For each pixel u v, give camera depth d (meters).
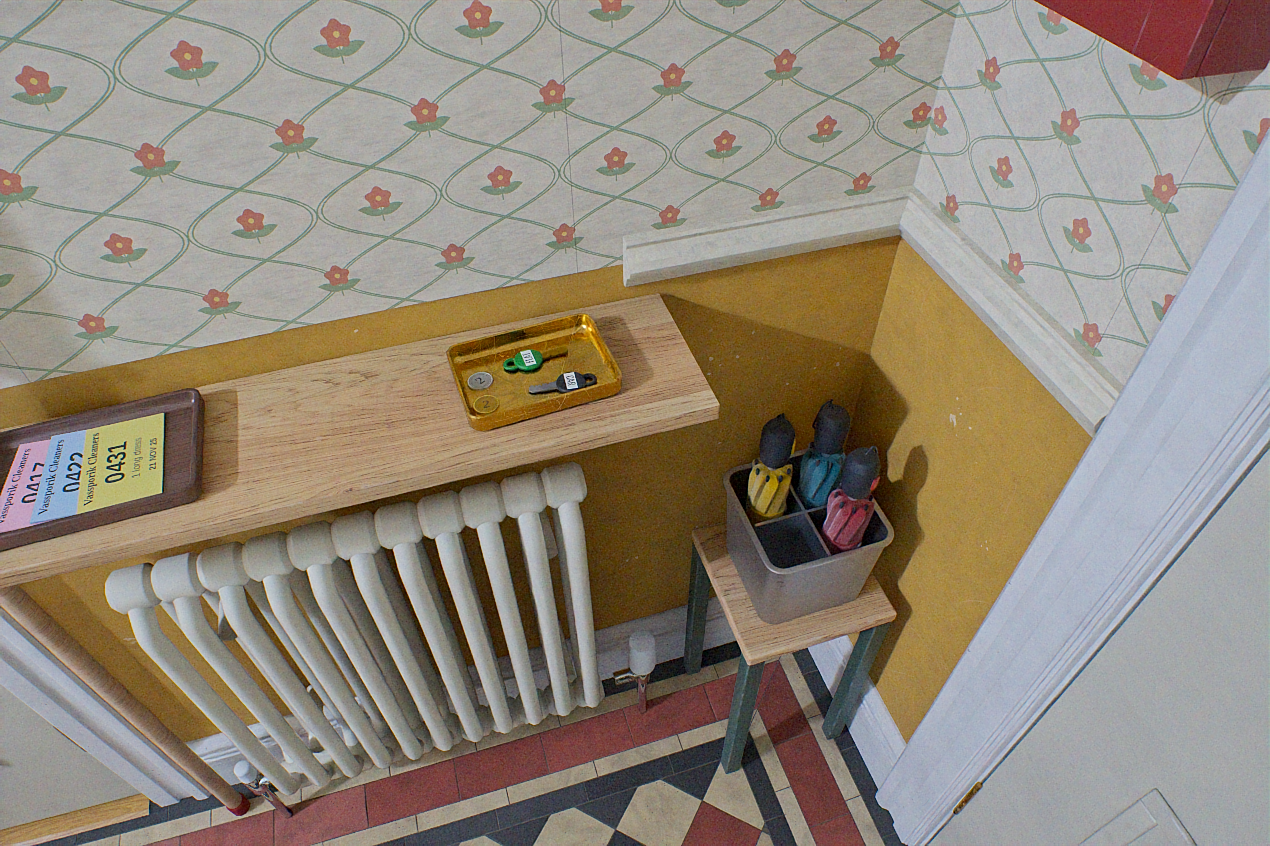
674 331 0.832
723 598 1.095
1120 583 0.691
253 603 1.037
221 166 0.641
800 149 0.803
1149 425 0.621
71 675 0.986
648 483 1.115
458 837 1.269
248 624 0.834
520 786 1.326
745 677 1.075
